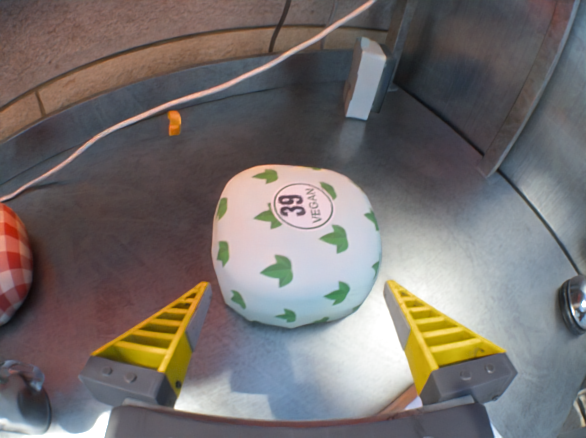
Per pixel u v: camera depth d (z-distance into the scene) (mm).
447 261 261
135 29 271
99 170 277
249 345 195
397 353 201
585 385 871
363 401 176
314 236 177
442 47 383
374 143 360
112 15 235
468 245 277
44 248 208
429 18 372
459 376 78
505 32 268
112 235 231
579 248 273
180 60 347
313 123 369
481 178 357
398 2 351
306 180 207
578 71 190
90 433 125
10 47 160
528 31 232
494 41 293
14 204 229
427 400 82
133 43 285
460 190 331
